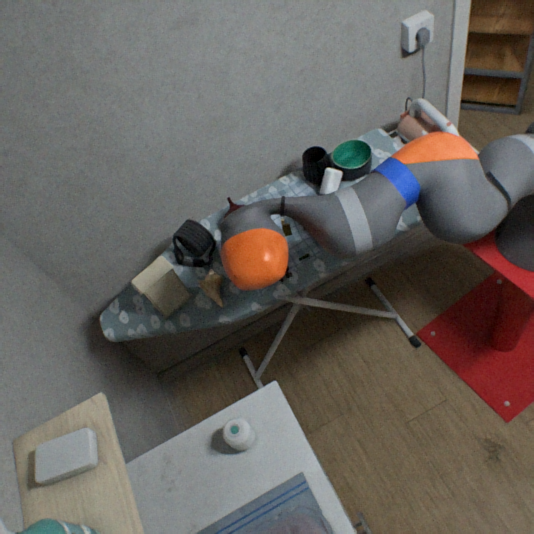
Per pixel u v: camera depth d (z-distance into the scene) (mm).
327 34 1365
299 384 2132
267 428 1228
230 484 1174
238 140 1489
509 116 2697
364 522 1158
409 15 1439
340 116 1599
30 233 1402
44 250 1464
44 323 1327
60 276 1561
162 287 1317
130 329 1405
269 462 1182
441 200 933
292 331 2276
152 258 1682
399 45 1500
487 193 941
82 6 1058
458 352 2045
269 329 2308
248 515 1123
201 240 1426
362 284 2330
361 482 1870
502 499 1742
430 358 2069
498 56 2599
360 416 2003
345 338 2201
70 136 1251
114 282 1684
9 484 844
